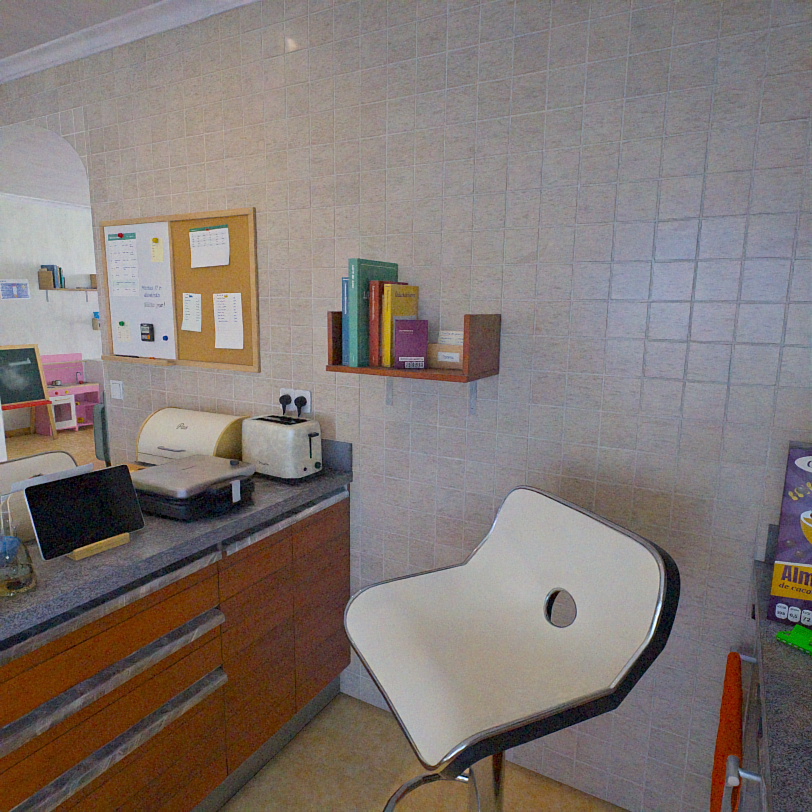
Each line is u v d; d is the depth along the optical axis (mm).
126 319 2522
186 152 2218
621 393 1560
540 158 1573
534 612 1209
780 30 1280
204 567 1500
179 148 2230
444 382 1818
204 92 2127
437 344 1682
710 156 1380
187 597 1460
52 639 1145
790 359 1361
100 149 2458
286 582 1800
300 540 1841
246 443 1946
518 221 1628
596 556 1108
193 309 2307
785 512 1133
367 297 1698
